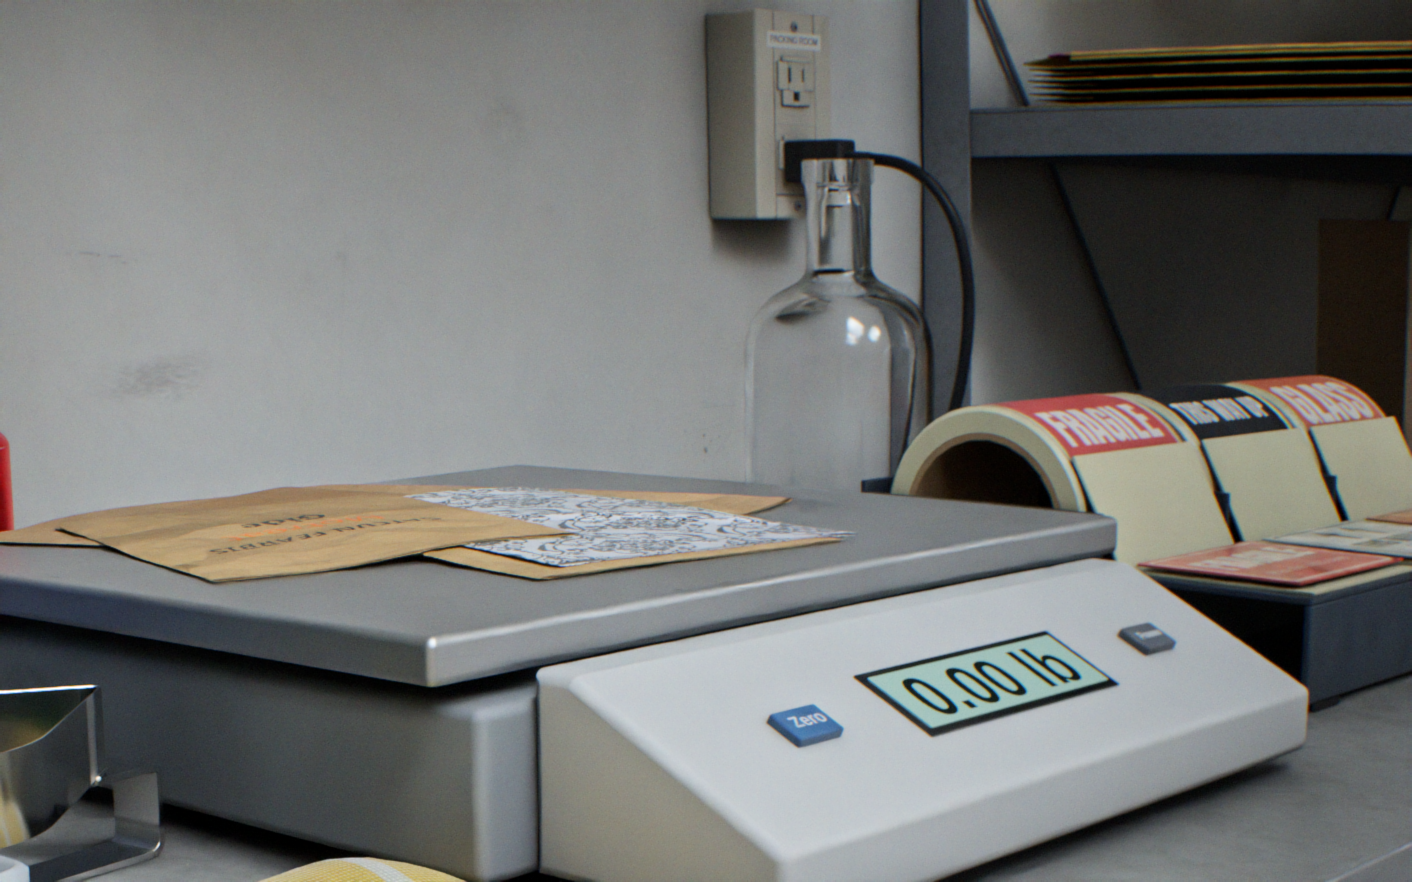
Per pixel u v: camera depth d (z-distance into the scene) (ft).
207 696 2.362
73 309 3.406
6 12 3.233
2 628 2.643
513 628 2.106
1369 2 5.933
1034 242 4.996
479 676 2.091
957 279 4.661
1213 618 3.234
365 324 3.778
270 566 2.498
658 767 1.994
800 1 4.346
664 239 4.206
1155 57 4.388
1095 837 2.298
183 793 2.427
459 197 3.861
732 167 4.206
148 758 2.464
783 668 2.178
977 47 4.746
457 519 2.702
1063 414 3.142
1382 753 2.615
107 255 3.427
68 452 3.448
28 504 3.419
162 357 3.527
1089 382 5.235
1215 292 5.567
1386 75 4.055
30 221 3.329
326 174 3.668
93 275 3.418
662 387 4.271
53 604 2.487
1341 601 2.844
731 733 2.047
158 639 2.357
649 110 4.123
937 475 3.258
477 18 3.815
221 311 3.584
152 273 3.486
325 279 3.706
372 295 3.776
